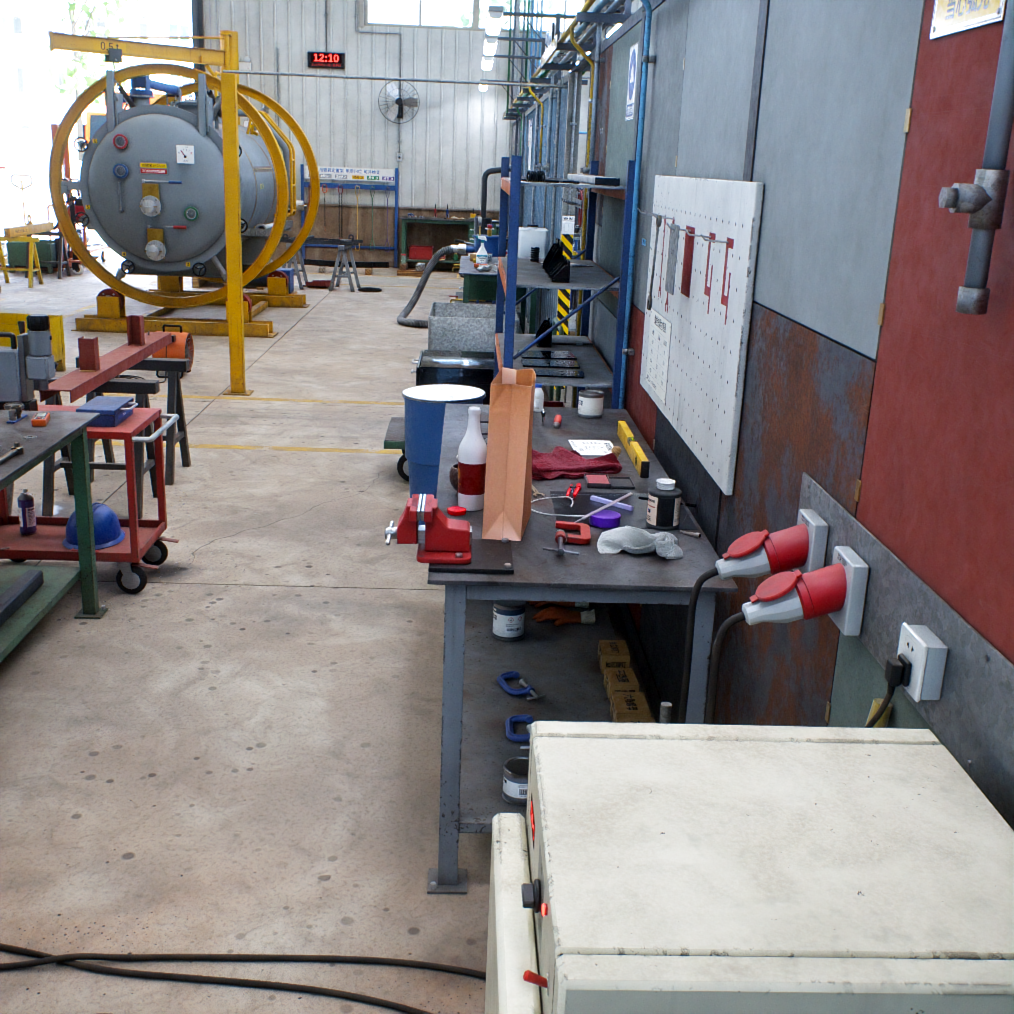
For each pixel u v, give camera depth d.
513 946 1.250
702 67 3.382
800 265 2.327
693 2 3.551
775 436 2.479
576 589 2.673
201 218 10.766
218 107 10.925
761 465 2.588
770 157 2.584
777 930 1.086
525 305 11.721
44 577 4.346
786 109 2.464
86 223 11.317
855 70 2.027
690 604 2.160
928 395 1.670
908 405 1.743
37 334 4.578
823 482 2.142
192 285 15.359
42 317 4.575
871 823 1.273
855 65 2.028
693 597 2.154
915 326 1.725
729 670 2.835
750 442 2.693
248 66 18.427
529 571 2.692
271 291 13.760
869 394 1.912
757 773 1.369
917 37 1.748
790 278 2.397
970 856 1.219
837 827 1.262
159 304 11.457
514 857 1.410
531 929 1.286
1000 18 1.469
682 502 3.303
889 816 1.289
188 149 10.507
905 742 1.463
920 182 1.722
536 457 3.695
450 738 2.777
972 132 1.548
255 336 11.438
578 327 6.509
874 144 1.921
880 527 1.845
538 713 3.431
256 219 12.414
